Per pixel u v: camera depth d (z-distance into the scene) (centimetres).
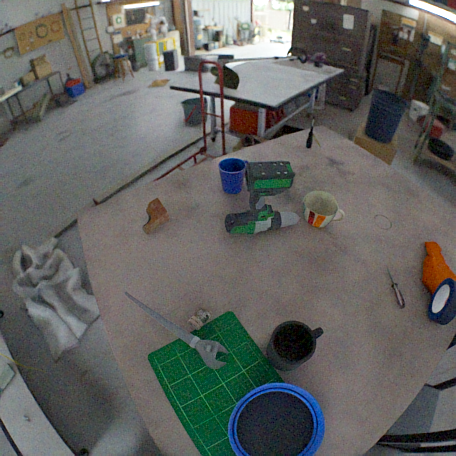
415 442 41.7
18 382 86.7
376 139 145.0
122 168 239.2
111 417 94.4
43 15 330.8
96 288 59.6
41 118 385.0
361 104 370.4
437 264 57.4
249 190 57.5
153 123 311.5
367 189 84.5
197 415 39.6
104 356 117.2
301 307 55.4
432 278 54.9
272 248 67.6
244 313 55.1
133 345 49.7
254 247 68.0
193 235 71.5
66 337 119.3
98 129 314.7
